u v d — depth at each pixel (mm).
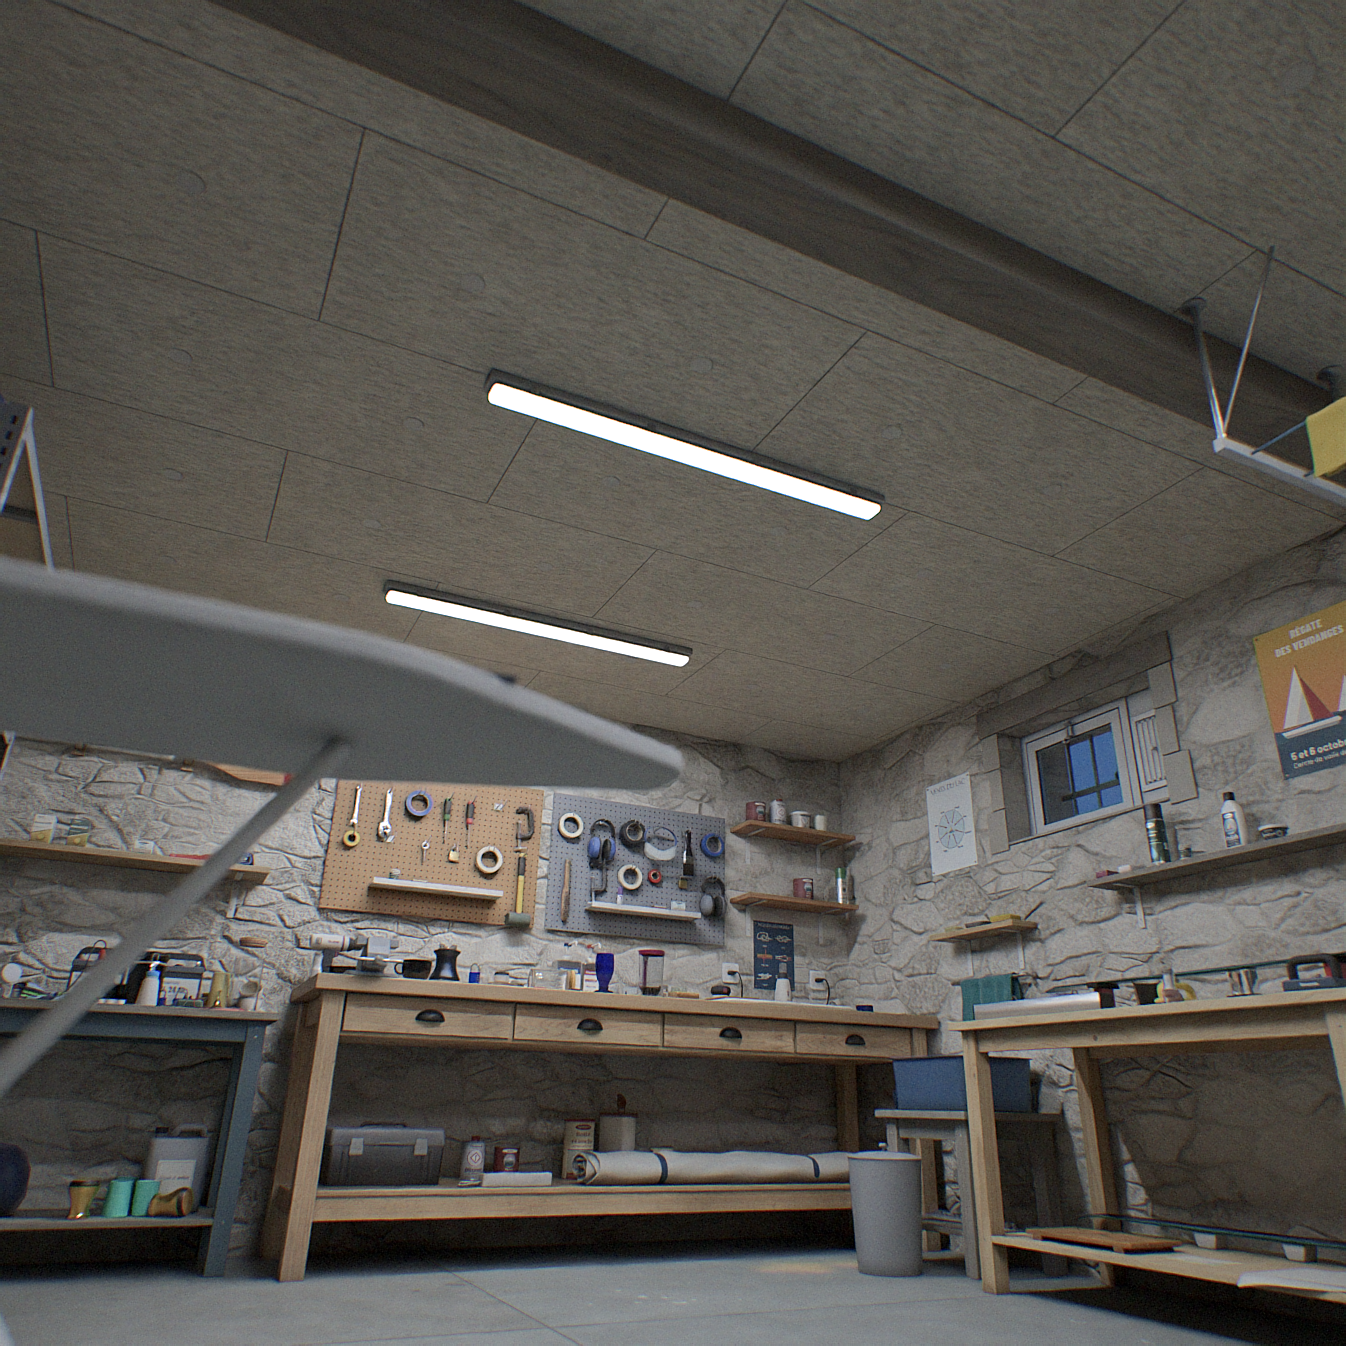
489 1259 3611
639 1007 3826
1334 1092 2917
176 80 1899
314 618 4012
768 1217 4471
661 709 4851
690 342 2521
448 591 3776
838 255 2100
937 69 1848
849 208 1990
